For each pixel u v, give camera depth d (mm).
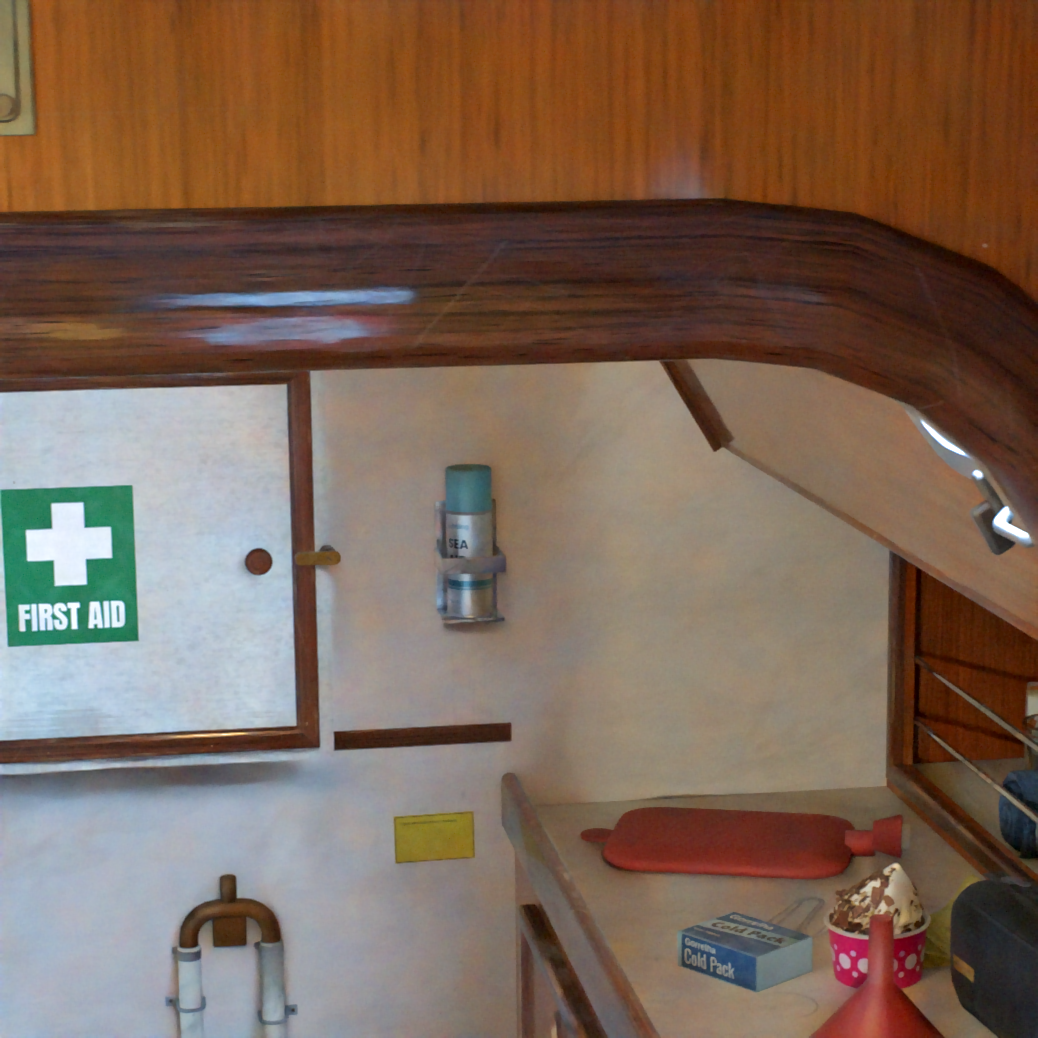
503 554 2644
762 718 2779
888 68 690
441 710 2721
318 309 670
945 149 697
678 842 2545
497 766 2742
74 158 661
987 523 1496
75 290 659
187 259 662
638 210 679
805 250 687
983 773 2527
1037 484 710
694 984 2207
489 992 2787
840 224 688
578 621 2727
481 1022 2791
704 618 2749
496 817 2752
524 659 2725
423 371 2652
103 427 2449
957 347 699
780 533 2745
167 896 2710
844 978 2198
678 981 2215
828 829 2589
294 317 669
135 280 661
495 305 677
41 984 2706
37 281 657
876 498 2048
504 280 676
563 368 2675
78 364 663
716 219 682
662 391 2696
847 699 2791
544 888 2463
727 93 684
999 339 700
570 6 674
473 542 2634
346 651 2693
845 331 693
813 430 2135
